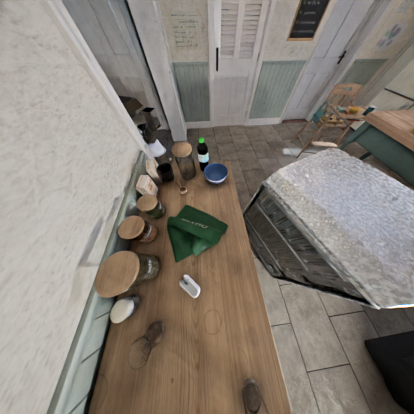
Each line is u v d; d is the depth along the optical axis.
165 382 0.308
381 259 0.408
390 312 1.055
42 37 0.281
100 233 0.380
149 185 0.549
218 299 0.397
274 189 0.647
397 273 0.386
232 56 1.802
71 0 1.305
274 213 0.743
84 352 0.300
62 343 0.265
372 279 0.411
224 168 0.655
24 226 0.227
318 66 2.101
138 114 1.389
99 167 0.399
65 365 0.263
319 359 0.910
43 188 0.258
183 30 1.544
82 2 1.316
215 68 1.886
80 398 0.283
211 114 2.459
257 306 0.388
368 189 0.568
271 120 2.712
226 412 0.286
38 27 0.276
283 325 1.008
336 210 0.507
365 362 0.904
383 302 0.394
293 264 0.768
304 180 0.596
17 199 0.222
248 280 0.426
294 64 1.941
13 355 0.202
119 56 1.675
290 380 0.858
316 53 1.965
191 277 0.429
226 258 0.463
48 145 0.273
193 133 2.562
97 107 0.414
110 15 1.406
